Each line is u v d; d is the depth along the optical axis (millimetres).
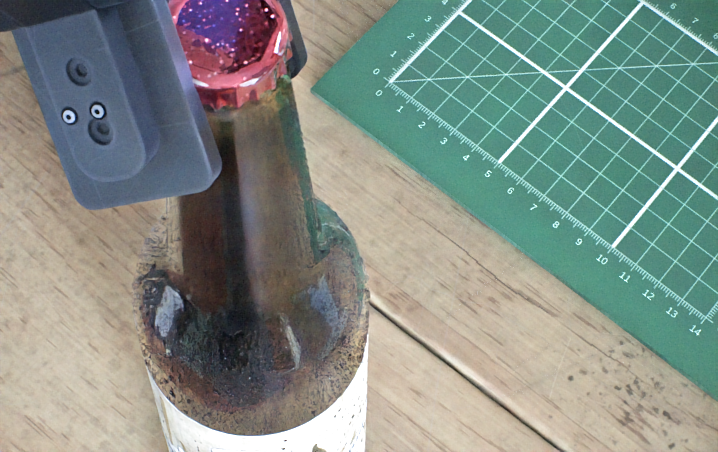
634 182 564
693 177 565
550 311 545
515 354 538
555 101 578
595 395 531
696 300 543
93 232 557
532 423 528
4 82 585
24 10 290
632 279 546
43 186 565
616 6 598
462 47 588
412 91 580
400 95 579
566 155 568
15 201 562
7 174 567
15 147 572
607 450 522
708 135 573
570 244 552
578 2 598
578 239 553
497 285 549
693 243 553
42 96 311
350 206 562
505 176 564
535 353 538
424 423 526
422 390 532
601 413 528
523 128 573
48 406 528
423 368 535
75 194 320
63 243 555
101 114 300
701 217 558
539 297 547
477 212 558
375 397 530
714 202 560
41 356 536
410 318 543
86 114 302
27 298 545
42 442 522
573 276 547
